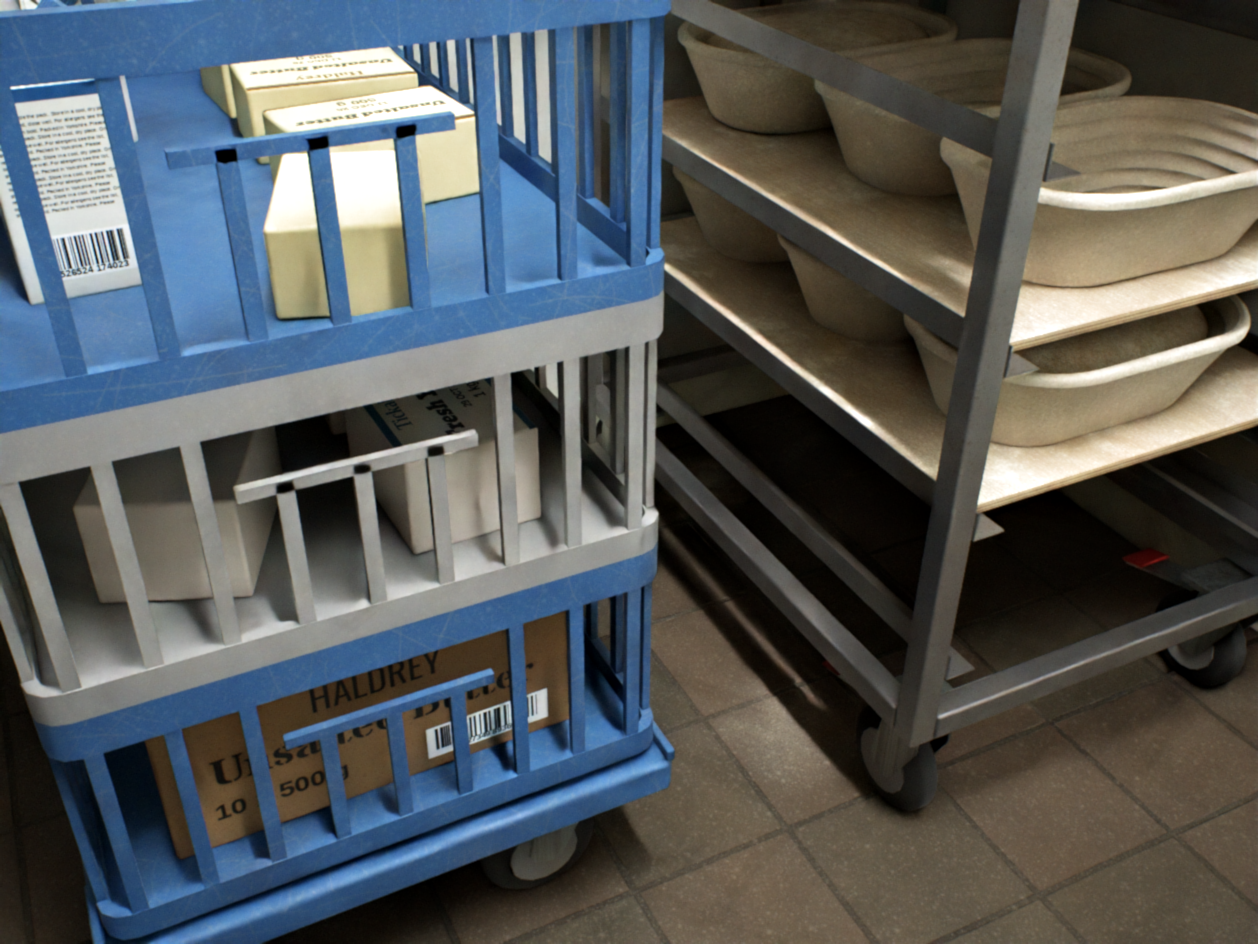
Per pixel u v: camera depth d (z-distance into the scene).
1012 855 1.088
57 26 0.531
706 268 1.290
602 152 1.456
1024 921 1.032
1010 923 1.030
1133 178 1.052
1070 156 1.027
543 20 0.624
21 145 0.548
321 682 0.771
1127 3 1.144
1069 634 1.335
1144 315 0.906
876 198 1.084
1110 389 0.955
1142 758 1.185
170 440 0.646
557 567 0.812
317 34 0.579
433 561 0.828
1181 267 0.962
